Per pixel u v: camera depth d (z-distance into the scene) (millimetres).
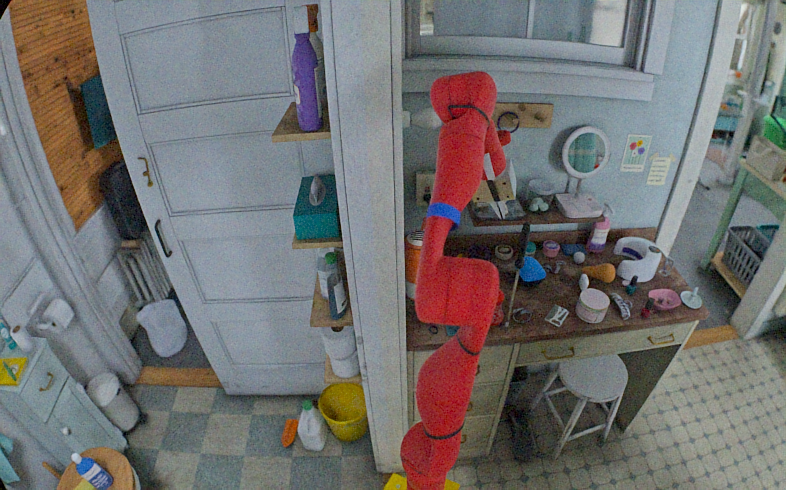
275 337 1744
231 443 1757
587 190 1473
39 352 1147
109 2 885
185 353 2177
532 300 1351
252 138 1215
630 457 1688
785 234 1846
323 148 1247
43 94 1445
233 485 1588
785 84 4268
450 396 623
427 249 546
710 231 3221
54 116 1551
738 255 2551
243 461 1689
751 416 1765
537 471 1674
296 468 1683
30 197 1263
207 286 1546
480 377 1361
